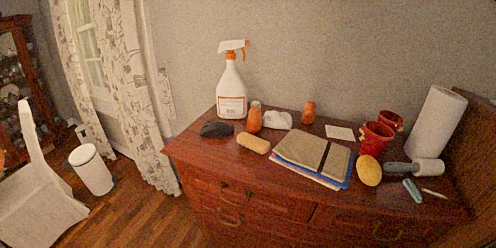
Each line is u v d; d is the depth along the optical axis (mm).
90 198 1200
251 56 703
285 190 375
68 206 899
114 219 1083
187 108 987
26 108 646
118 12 666
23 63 1133
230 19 654
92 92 1502
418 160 358
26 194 626
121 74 870
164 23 767
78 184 1301
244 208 505
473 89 374
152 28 806
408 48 452
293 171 417
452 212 242
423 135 379
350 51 549
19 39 1010
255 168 428
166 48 837
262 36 646
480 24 273
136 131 1064
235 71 552
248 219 550
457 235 253
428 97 365
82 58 1303
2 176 1089
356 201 329
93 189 1179
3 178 1072
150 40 831
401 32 439
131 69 795
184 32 755
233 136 540
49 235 721
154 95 988
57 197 828
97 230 969
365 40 509
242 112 615
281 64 674
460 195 296
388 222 339
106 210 1136
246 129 558
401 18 417
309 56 618
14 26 928
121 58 776
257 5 590
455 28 332
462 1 278
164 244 987
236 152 478
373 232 335
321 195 352
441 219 243
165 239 1020
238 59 731
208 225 708
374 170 339
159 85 956
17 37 986
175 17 731
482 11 252
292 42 616
